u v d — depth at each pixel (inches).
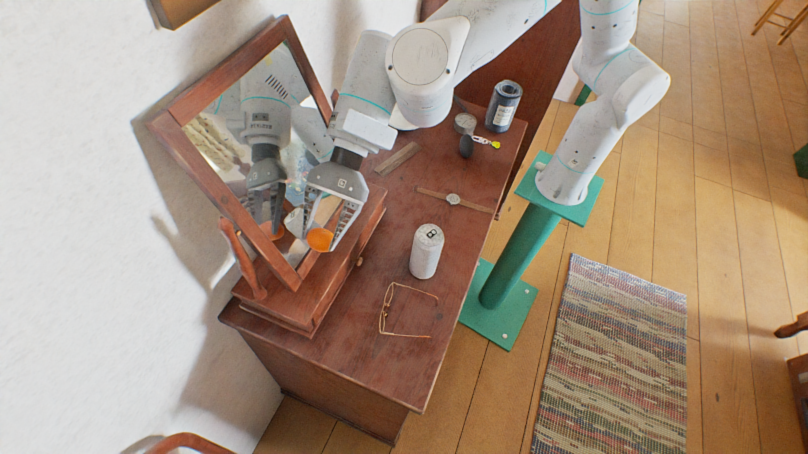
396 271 37.87
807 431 64.83
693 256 84.99
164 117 20.05
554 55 52.25
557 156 43.30
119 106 18.81
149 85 19.89
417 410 31.14
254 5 24.68
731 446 63.75
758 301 79.99
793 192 99.41
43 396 20.79
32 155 16.09
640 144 104.61
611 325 73.73
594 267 80.55
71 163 17.68
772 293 81.41
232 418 45.76
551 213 48.50
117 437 27.68
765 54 138.63
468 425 61.97
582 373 68.07
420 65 20.90
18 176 15.90
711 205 94.18
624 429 63.52
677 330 74.18
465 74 22.43
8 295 17.24
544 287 77.31
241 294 31.65
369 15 40.45
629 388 67.34
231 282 34.37
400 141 48.10
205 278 30.53
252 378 46.97
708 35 142.76
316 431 59.58
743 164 103.79
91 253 20.33
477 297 74.20
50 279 18.77
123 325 24.28
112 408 26.10
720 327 75.83
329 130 26.71
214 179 23.03
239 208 24.85
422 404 31.31
